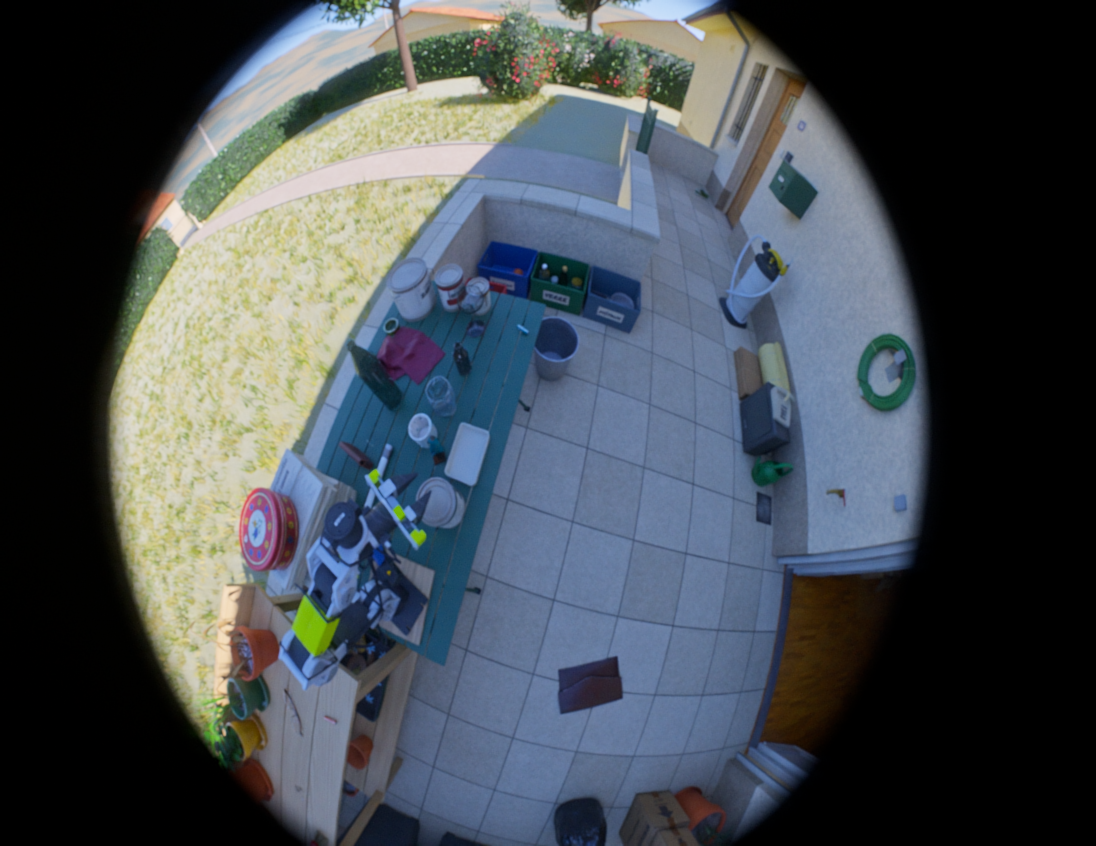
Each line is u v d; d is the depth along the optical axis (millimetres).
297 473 554
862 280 625
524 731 1015
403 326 946
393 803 765
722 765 775
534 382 1680
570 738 992
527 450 1537
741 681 994
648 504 1426
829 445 937
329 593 313
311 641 284
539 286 1737
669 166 3053
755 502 1394
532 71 3528
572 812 734
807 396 1184
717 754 821
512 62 3321
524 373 873
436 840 672
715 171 2618
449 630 621
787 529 1176
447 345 913
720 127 2214
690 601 1224
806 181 868
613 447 1540
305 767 320
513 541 1374
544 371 1580
